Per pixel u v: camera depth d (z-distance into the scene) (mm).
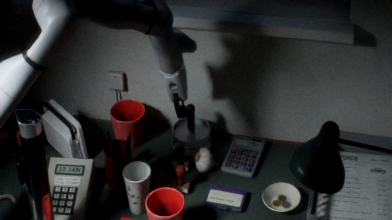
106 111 2874
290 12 2587
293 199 2552
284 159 2699
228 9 2610
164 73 2471
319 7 2603
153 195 2462
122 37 2726
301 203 2553
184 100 2529
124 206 2571
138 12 2263
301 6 2610
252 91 2720
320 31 2511
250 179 2638
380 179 2589
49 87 2877
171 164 2701
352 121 2694
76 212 2510
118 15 2223
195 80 2745
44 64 2142
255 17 2573
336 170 2050
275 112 2738
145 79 2782
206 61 2704
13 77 2132
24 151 2256
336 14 2571
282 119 2745
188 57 2710
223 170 2661
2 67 2145
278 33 2541
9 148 2767
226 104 2762
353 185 2575
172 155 2732
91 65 2800
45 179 2307
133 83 2799
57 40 2106
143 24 2284
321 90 2666
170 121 2838
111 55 2766
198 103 2783
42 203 2331
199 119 2762
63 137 2657
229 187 2615
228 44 2659
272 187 2579
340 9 2591
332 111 2692
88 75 2821
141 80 2787
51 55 2133
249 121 2774
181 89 2495
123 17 2233
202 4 2636
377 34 2536
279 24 2541
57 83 2862
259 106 2740
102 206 2574
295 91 2687
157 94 2800
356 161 2653
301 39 2598
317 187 2038
